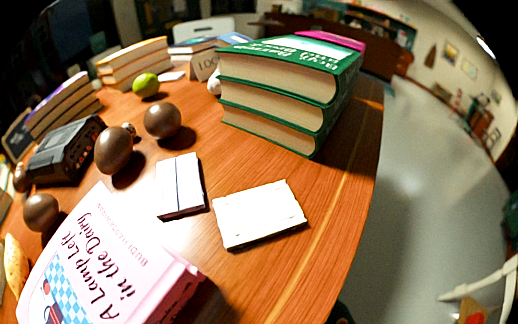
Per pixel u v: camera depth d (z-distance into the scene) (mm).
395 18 2156
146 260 107
